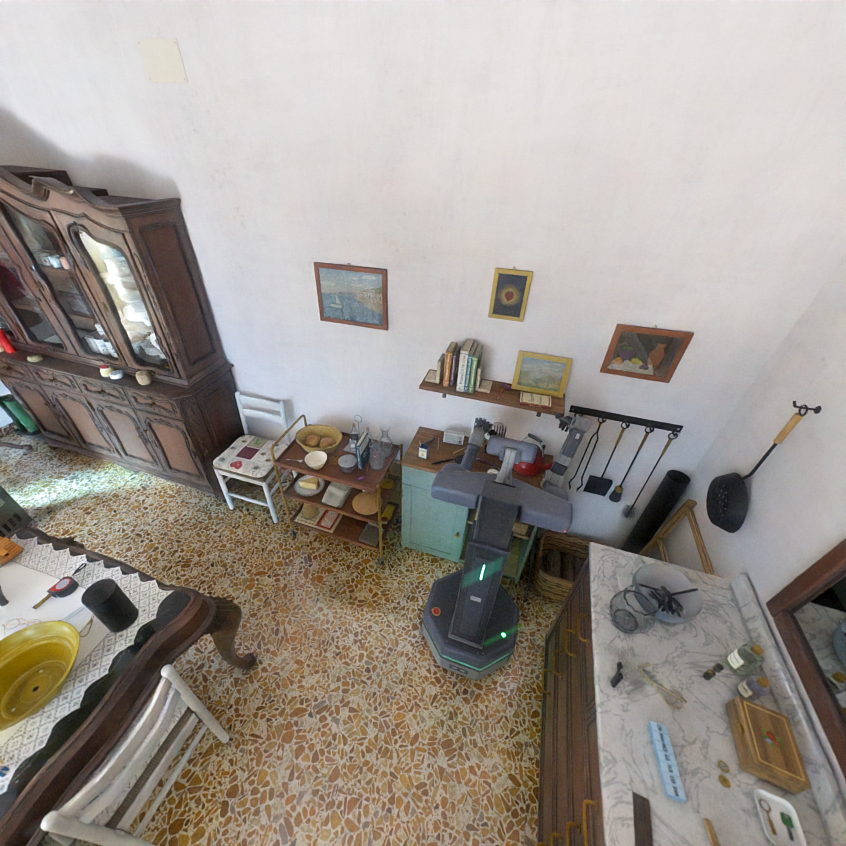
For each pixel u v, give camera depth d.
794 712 1.120
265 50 1.582
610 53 1.271
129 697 1.342
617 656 1.269
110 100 1.923
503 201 1.594
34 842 1.118
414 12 1.370
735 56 1.197
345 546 2.693
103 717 1.259
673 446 1.954
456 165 1.577
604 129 1.372
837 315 1.326
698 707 1.165
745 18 1.154
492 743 1.828
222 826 1.619
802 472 1.306
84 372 2.568
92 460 3.372
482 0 1.301
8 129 2.222
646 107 1.311
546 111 1.395
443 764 1.767
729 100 1.248
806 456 1.305
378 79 1.506
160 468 3.004
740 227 1.403
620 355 1.777
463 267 1.800
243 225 2.057
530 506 1.430
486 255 1.736
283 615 2.302
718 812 0.996
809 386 1.364
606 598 1.427
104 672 1.335
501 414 2.193
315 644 2.172
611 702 1.168
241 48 1.608
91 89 1.925
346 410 2.585
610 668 1.241
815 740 1.059
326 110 1.624
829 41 1.129
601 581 1.481
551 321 1.805
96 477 3.207
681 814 0.990
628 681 1.213
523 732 1.863
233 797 1.684
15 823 1.081
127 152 2.048
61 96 2.001
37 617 1.487
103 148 2.083
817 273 1.410
